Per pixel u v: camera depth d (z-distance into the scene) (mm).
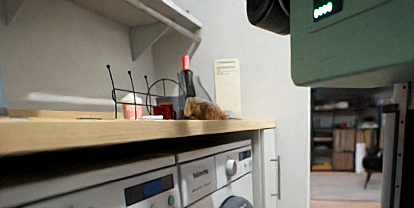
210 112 819
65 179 387
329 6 411
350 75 404
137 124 445
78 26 1134
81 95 1155
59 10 1056
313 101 5440
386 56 355
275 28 603
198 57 1494
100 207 442
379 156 3894
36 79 982
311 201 3449
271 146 1353
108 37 1281
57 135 319
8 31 896
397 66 350
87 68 1179
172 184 631
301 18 460
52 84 1037
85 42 1166
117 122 405
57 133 319
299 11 461
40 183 355
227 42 1426
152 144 1199
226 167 927
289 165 1445
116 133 404
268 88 1403
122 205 487
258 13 572
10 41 902
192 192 719
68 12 1091
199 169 754
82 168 472
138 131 448
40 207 353
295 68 486
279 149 1446
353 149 5161
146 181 546
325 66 434
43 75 1005
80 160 626
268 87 1402
